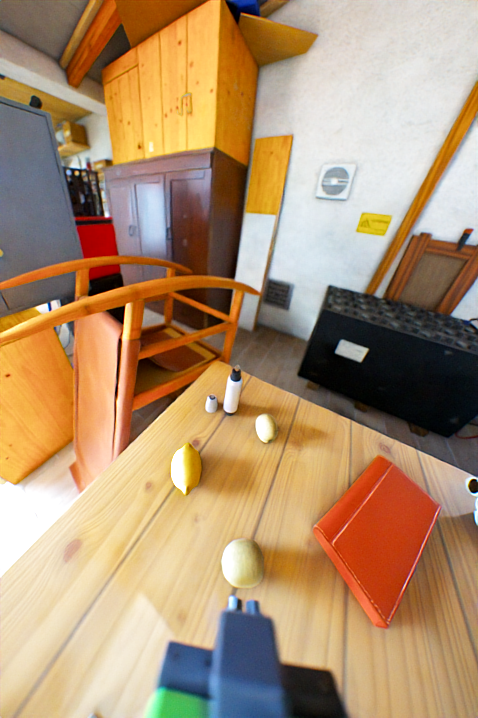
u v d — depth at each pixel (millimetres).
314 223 1513
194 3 842
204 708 65
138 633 155
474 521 232
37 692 126
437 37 799
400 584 173
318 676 76
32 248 750
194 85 1041
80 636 151
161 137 1305
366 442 339
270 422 326
